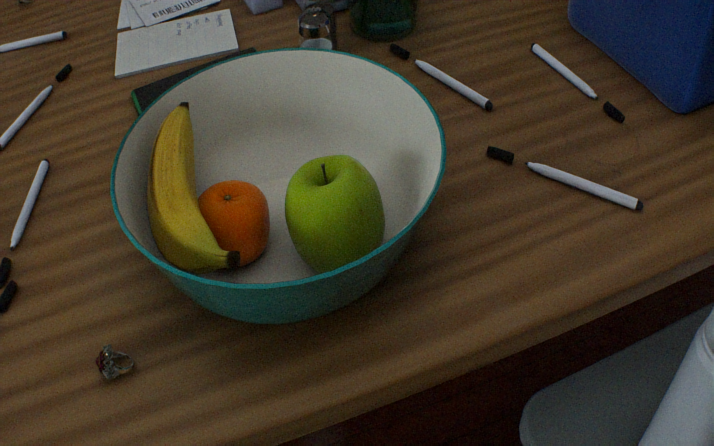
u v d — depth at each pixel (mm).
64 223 526
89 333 445
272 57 537
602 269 472
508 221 511
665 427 600
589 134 588
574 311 451
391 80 507
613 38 665
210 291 371
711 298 1400
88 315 456
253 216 455
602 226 503
